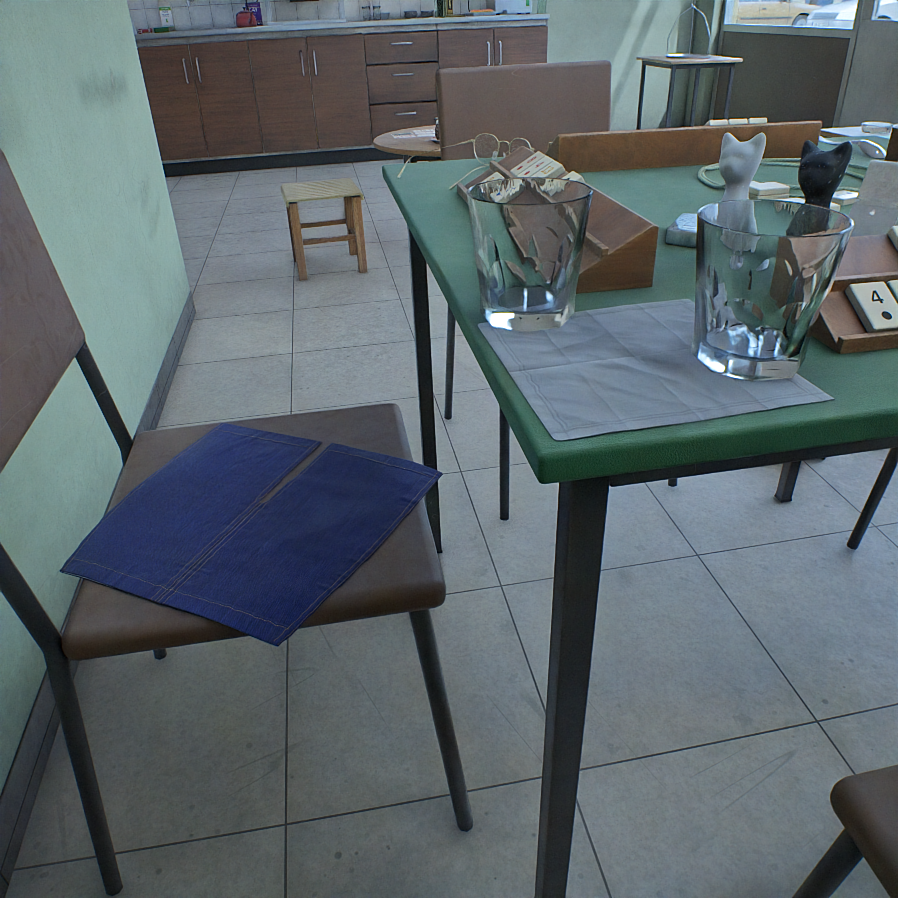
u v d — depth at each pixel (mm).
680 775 1013
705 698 1124
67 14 1575
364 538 781
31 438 1164
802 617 1261
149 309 2016
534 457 390
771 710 1099
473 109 1500
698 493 1590
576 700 538
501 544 1465
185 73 4608
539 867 684
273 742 1084
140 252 1989
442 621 1288
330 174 4829
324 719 1117
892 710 1087
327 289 2832
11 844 927
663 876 894
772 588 1327
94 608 705
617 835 942
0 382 681
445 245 717
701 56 4619
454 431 1858
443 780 1021
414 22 4710
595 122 1576
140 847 948
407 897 884
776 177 941
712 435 394
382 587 719
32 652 1073
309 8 5082
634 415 410
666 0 5471
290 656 1230
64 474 1282
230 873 916
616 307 555
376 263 3097
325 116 4928
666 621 1267
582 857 919
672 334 508
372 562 751
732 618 1267
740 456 404
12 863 922
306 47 4692
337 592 714
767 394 427
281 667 1209
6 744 960
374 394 2050
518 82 1501
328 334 2440
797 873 888
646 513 1535
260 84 4754
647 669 1178
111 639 679
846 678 1144
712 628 1249
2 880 892
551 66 1507
